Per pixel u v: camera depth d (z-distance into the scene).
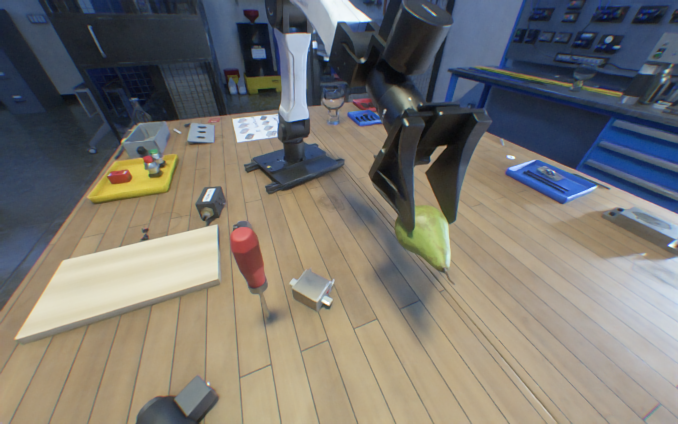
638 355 0.349
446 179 0.288
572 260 0.486
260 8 4.755
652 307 0.408
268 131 1.008
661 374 0.331
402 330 0.373
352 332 0.369
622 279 0.452
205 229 0.520
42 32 3.890
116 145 2.941
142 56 1.922
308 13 0.393
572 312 0.399
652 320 0.390
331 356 0.343
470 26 2.643
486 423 0.288
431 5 0.256
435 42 0.248
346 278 0.446
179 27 1.950
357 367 0.333
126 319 0.381
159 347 0.349
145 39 1.883
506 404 0.303
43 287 0.423
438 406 0.300
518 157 0.848
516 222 0.575
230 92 4.889
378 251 0.498
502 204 0.631
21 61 3.672
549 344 0.359
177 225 0.552
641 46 1.491
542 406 0.302
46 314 0.369
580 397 0.309
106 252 0.467
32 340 0.352
